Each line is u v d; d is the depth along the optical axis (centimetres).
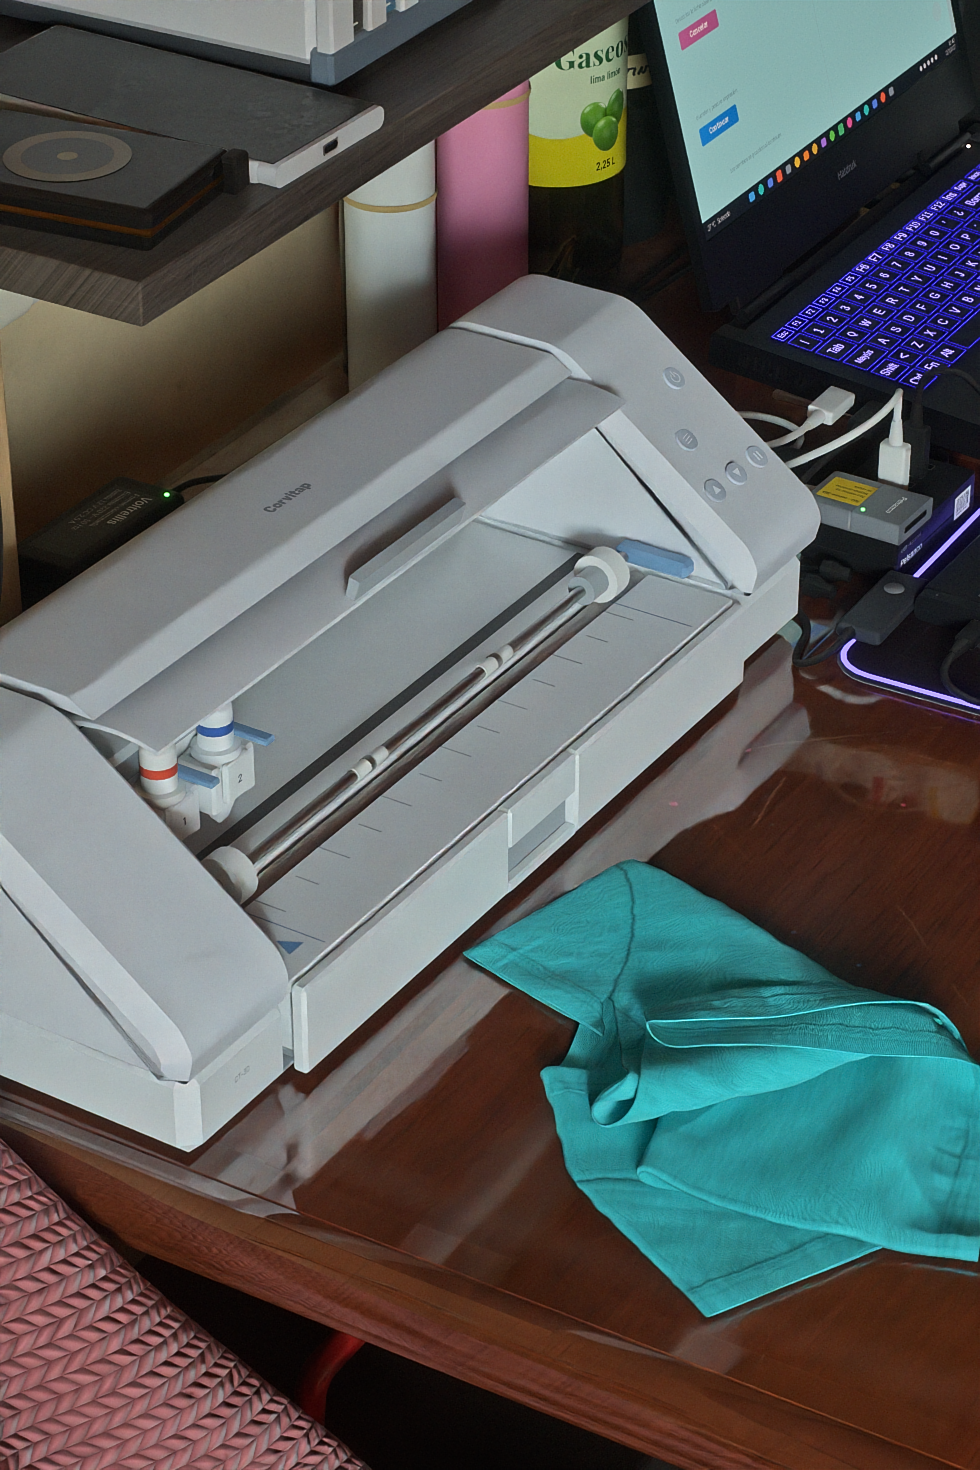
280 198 137.2
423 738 174.7
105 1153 155.6
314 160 139.2
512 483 175.4
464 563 188.5
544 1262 149.2
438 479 175.1
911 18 226.7
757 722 185.0
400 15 147.8
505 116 210.5
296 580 166.7
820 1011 159.5
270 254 219.9
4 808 151.0
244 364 220.7
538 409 181.4
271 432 212.6
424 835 166.8
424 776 171.1
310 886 163.3
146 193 133.0
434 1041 162.1
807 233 216.6
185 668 160.0
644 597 185.4
